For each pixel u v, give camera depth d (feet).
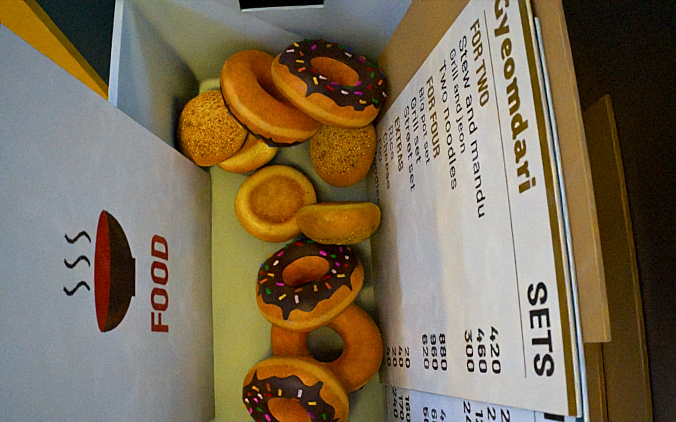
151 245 1.532
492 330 1.111
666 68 1.790
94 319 1.235
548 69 0.946
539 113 0.941
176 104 1.938
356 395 1.867
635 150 2.042
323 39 1.861
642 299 2.041
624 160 2.131
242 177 2.008
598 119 2.242
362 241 1.965
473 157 1.188
